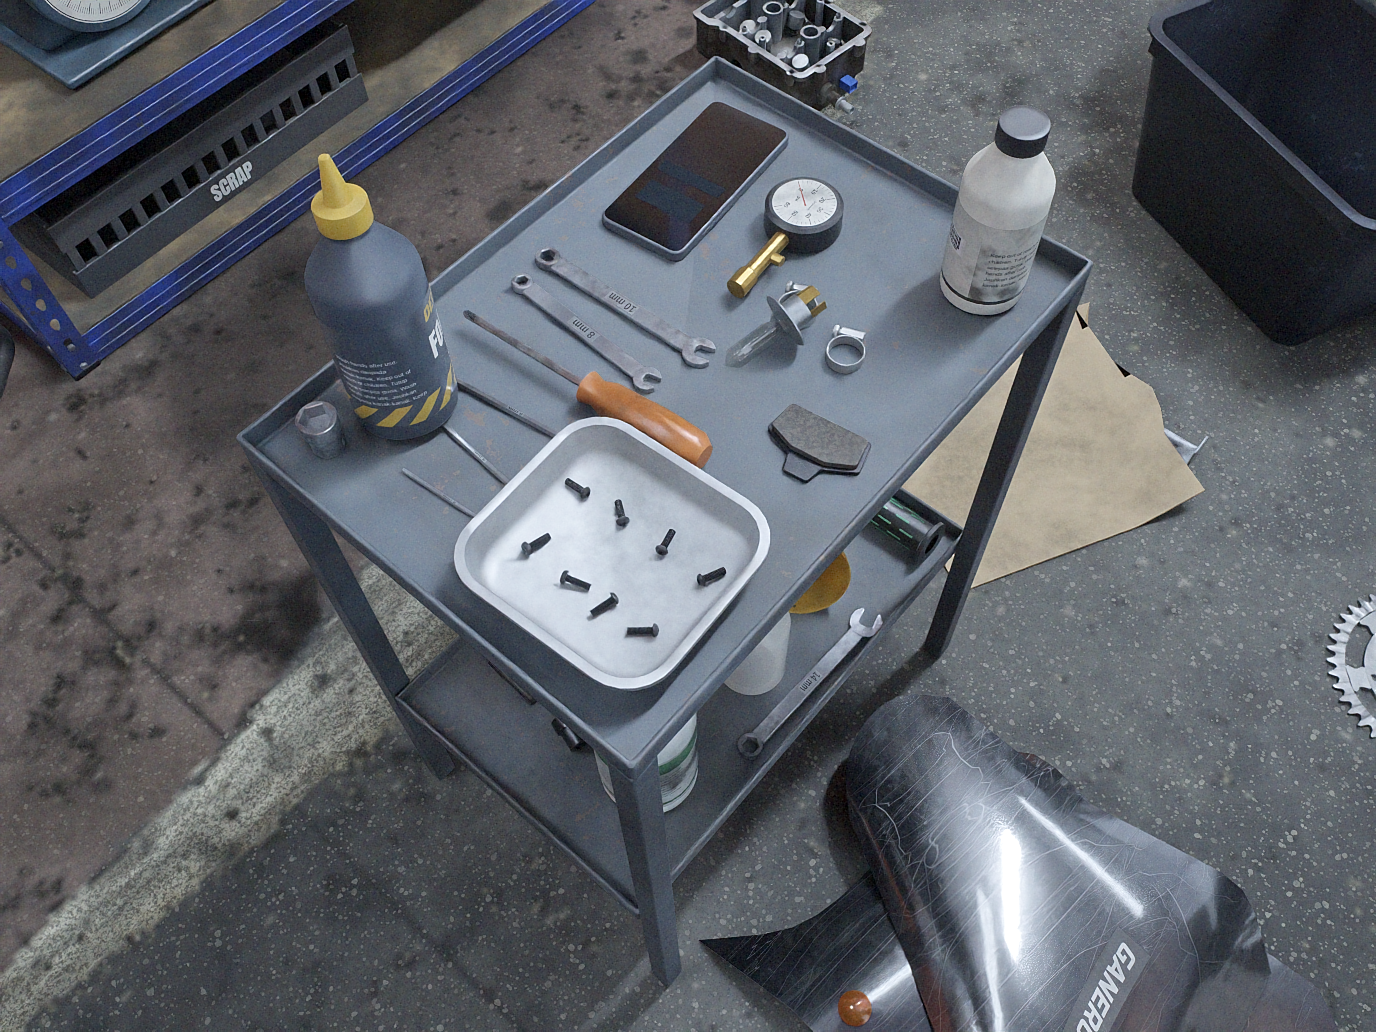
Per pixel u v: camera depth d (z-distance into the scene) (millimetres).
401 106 1825
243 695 1404
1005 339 860
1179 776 1333
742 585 730
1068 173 1808
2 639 1446
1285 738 1353
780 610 741
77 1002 1234
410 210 1795
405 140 1871
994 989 1140
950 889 1193
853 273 895
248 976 1244
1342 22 1606
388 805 1334
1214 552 1475
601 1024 1214
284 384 1634
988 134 1854
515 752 1131
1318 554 1471
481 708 1154
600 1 2034
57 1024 1224
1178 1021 1140
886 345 860
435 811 1329
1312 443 1554
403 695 1148
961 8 2007
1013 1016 1126
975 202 792
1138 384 1551
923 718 1298
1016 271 833
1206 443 1557
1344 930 1247
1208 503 1511
